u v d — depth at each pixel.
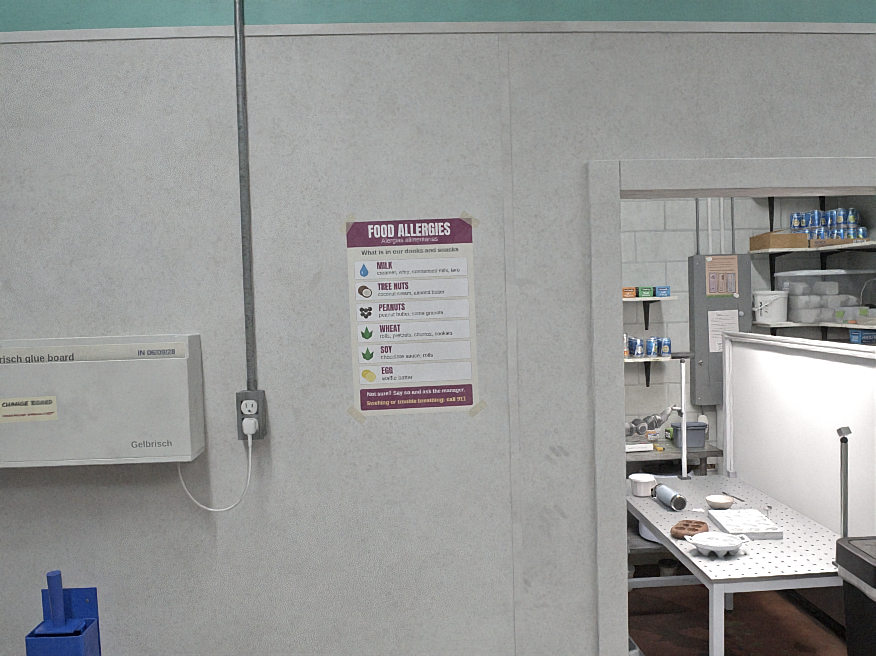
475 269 1.659
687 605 4.282
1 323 1.603
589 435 1.688
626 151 1.670
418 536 1.674
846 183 1.687
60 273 1.606
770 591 4.426
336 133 1.631
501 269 1.663
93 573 1.634
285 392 1.645
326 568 1.664
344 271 1.643
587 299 1.677
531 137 1.656
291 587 1.661
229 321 1.632
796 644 3.744
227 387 1.637
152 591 1.643
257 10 1.610
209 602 1.651
